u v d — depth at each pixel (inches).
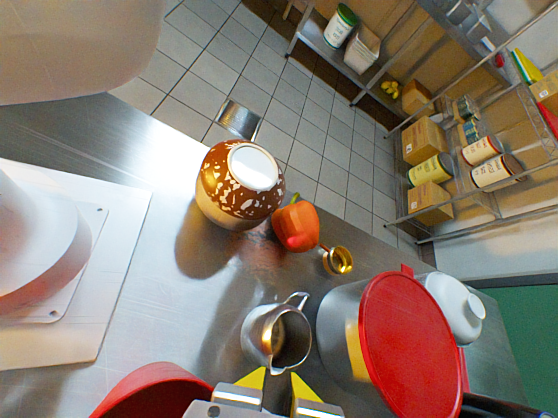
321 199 70.47
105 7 3.64
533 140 69.54
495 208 65.62
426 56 102.05
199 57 68.76
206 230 14.05
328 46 89.84
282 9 99.82
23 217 7.19
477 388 19.76
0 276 7.41
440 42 97.58
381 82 100.95
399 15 93.52
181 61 64.97
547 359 50.70
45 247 8.07
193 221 13.90
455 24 75.65
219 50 74.01
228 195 10.90
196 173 15.20
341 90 101.85
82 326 9.91
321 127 84.74
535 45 82.66
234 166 11.10
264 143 68.11
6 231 6.75
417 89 99.26
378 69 104.52
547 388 49.40
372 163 91.79
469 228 70.59
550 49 77.91
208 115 62.27
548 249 56.93
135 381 6.89
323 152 79.87
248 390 5.45
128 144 13.90
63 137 12.54
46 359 9.21
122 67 4.51
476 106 80.34
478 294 25.26
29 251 7.81
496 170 60.95
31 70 3.75
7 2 3.22
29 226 7.57
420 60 103.56
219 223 12.58
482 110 87.82
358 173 84.74
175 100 59.15
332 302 16.35
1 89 3.78
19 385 8.99
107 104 14.27
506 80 81.54
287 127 75.76
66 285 10.01
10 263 7.53
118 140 13.73
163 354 10.98
